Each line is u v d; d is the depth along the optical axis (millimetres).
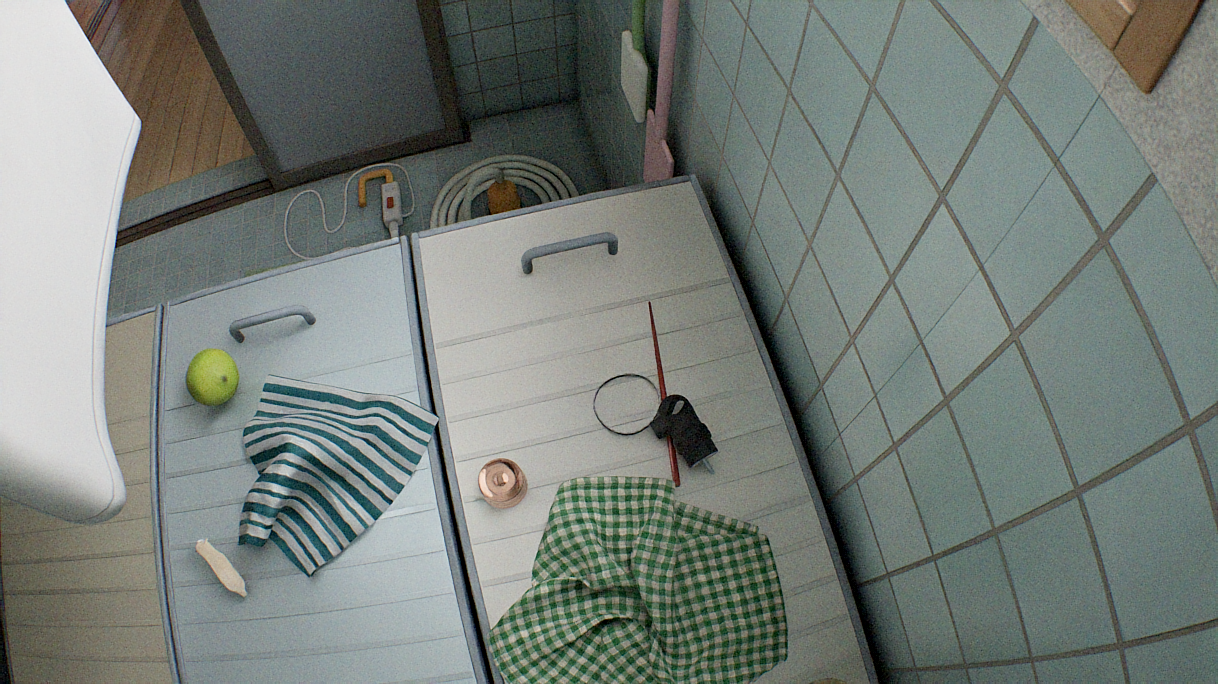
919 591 506
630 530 649
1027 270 321
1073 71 244
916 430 482
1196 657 190
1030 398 337
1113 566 267
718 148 795
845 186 515
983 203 348
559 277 784
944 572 461
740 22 625
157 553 613
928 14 343
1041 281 311
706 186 879
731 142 746
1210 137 171
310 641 587
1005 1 273
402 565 631
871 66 426
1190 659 195
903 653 545
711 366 734
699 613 610
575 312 762
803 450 687
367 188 1651
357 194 1642
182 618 583
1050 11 244
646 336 749
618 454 689
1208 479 197
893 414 515
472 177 1456
